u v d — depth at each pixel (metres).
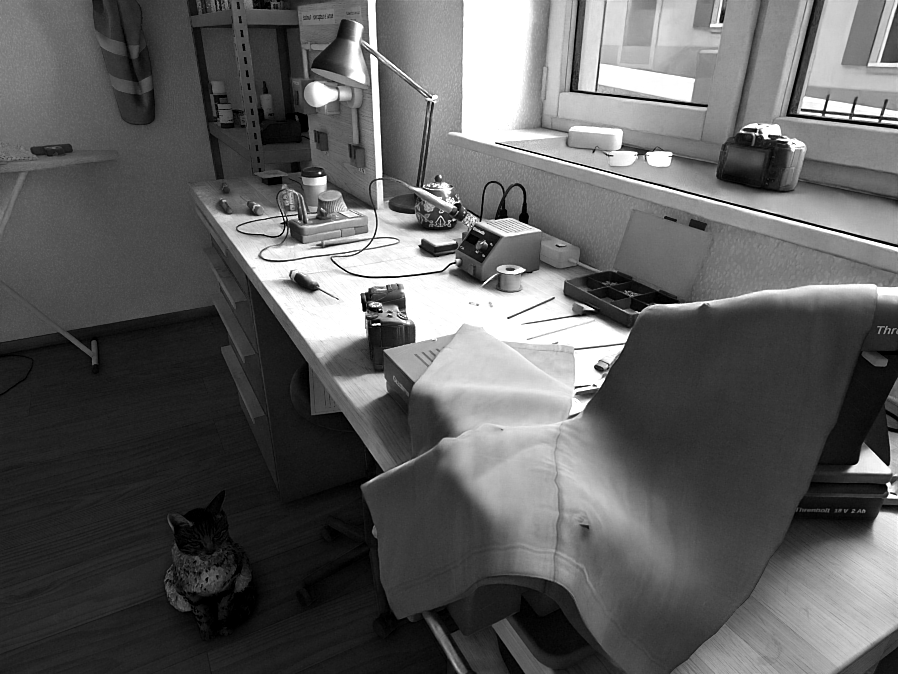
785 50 1.052
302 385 1.312
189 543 1.312
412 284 1.139
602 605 0.402
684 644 0.436
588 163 1.205
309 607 1.538
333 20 1.621
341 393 0.800
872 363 0.511
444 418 0.629
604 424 0.540
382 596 1.468
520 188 1.430
